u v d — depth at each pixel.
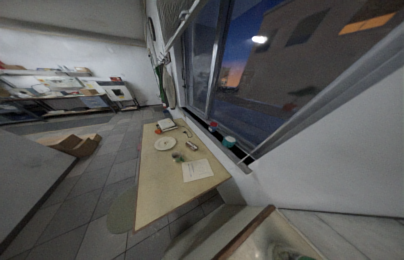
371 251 0.161
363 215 0.158
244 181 0.451
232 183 0.576
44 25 1.760
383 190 0.137
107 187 0.983
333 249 0.210
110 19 1.581
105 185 1.001
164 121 1.057
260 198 0.387
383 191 0.137
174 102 1.236
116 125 2.257
